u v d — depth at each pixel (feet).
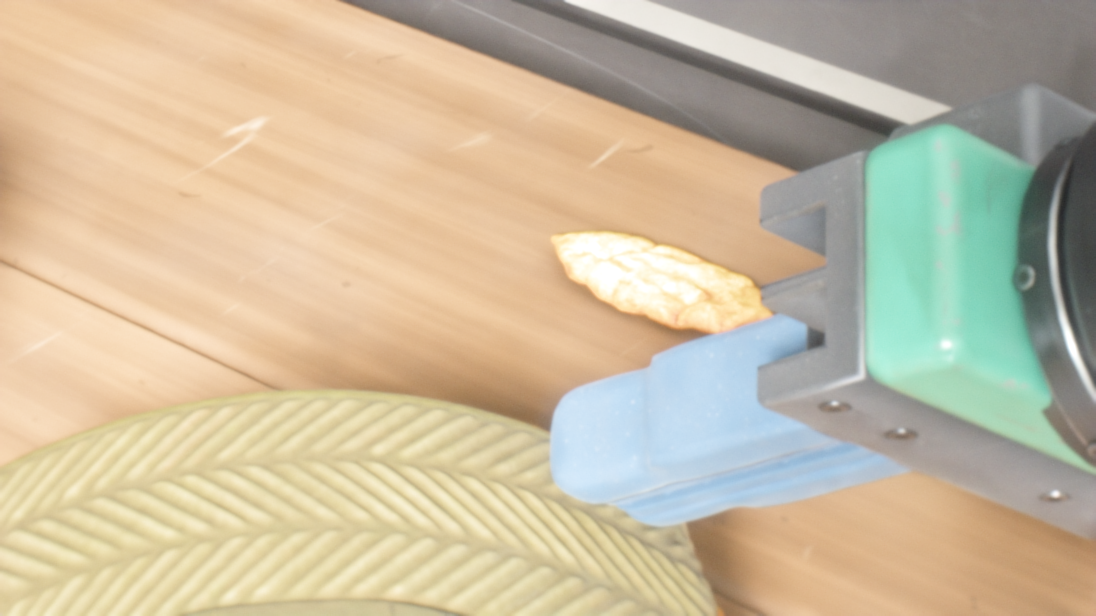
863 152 1.497
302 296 2.442
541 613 1.649
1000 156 1.480
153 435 1.748
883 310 1.447
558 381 2.345
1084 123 1.564
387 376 2.347
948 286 1.428
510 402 2.320
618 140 2.664
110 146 2.640
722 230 2.539
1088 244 1.416
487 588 1.648
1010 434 1.495
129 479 1.719
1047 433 1.490
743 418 1.607
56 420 2.289
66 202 2.559
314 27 2.834
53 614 1.640
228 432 1.740
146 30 2.823
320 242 2.512
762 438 1.600
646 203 2.574
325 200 2.569
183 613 1.611
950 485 2.239
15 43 2.797
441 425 1.764
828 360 1.464
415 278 2.468
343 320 2.413
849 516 2.205
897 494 2.228
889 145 1.482
